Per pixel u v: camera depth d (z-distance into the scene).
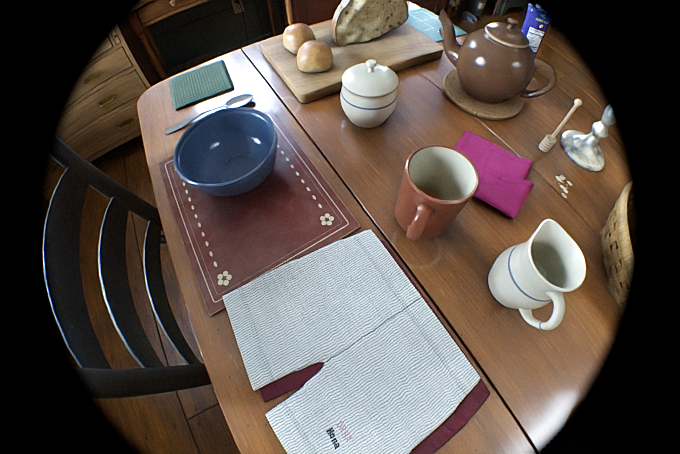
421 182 0.367
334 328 0.301
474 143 0.434
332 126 0.462
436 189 0.370
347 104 0.417
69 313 0.256
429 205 0.283
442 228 0.332
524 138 0.443
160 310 0.445
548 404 0.256
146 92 0.545
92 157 1.319
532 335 0.294
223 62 0.570
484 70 0.407
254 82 0.533
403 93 0.501
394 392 0.269
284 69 0.514
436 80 0.521
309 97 0.484
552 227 0.259
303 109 0.486
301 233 0.362
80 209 0.364
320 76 0.497
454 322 0.306
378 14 0.517
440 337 0.292
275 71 0.549
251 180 0.339
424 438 0.247
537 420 0.249
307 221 0.370
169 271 1.135
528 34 0.440
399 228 0.366
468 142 0.435
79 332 0.254
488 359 0.285
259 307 0.315
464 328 0.303
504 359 0.284
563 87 1.718
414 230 0.287
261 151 0.411
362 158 0.426
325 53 0.471
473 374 0.272
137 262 1.158
